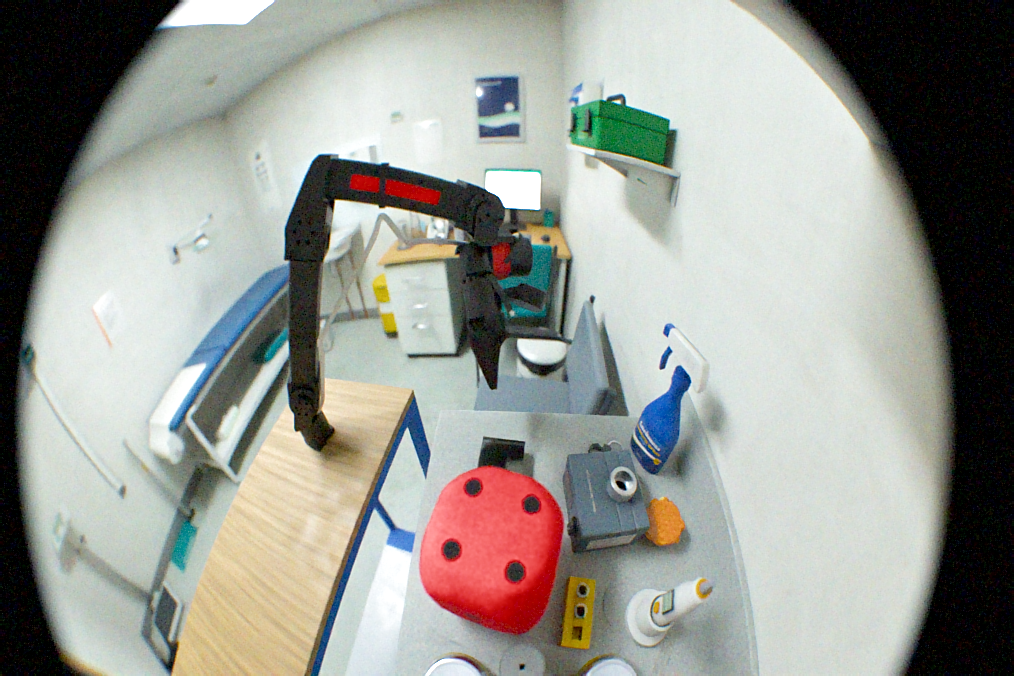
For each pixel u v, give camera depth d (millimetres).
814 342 161
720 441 362
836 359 129
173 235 987
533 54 1039
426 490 482
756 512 262
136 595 703
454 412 582
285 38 571
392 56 1043
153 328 1000
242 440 1778
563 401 1167
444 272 1645
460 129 1465
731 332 324
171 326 1175
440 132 1480
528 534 276
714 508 346
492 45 1014
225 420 1518
